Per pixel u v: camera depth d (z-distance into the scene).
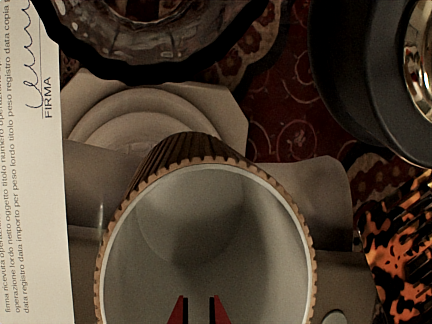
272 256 0.301
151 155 0.297
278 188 0.242
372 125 0.289
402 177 1.199
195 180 0.349
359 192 1.192
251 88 1.117
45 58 0.324
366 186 1.191
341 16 0.298
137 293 0.302
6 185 0.337
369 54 0.265
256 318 0.295
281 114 1.135
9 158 0.334
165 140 0.319
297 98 1.133
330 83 0.330
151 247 0.354
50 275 0.352
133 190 0.235
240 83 1.112
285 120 1.139
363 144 1.171
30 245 0.346
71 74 1.067
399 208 0.369
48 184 0.340
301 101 1.135
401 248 0.376
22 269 0.349
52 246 0.348
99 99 1.032
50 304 0.356
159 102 1.013
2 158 0.333
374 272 0.377
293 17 1.098
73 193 0.409
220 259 0.357
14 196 0.339
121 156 0.443
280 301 0.282
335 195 0.437
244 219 0.351
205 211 0.354
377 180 1.192
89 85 1.024
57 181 0.340
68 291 0.355
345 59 0.293
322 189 0.441
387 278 0.379
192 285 0.343
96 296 0.242
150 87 1.040
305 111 1.140
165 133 0.981
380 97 0.270
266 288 0.300
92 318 0.382
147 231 0.352
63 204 0.343
